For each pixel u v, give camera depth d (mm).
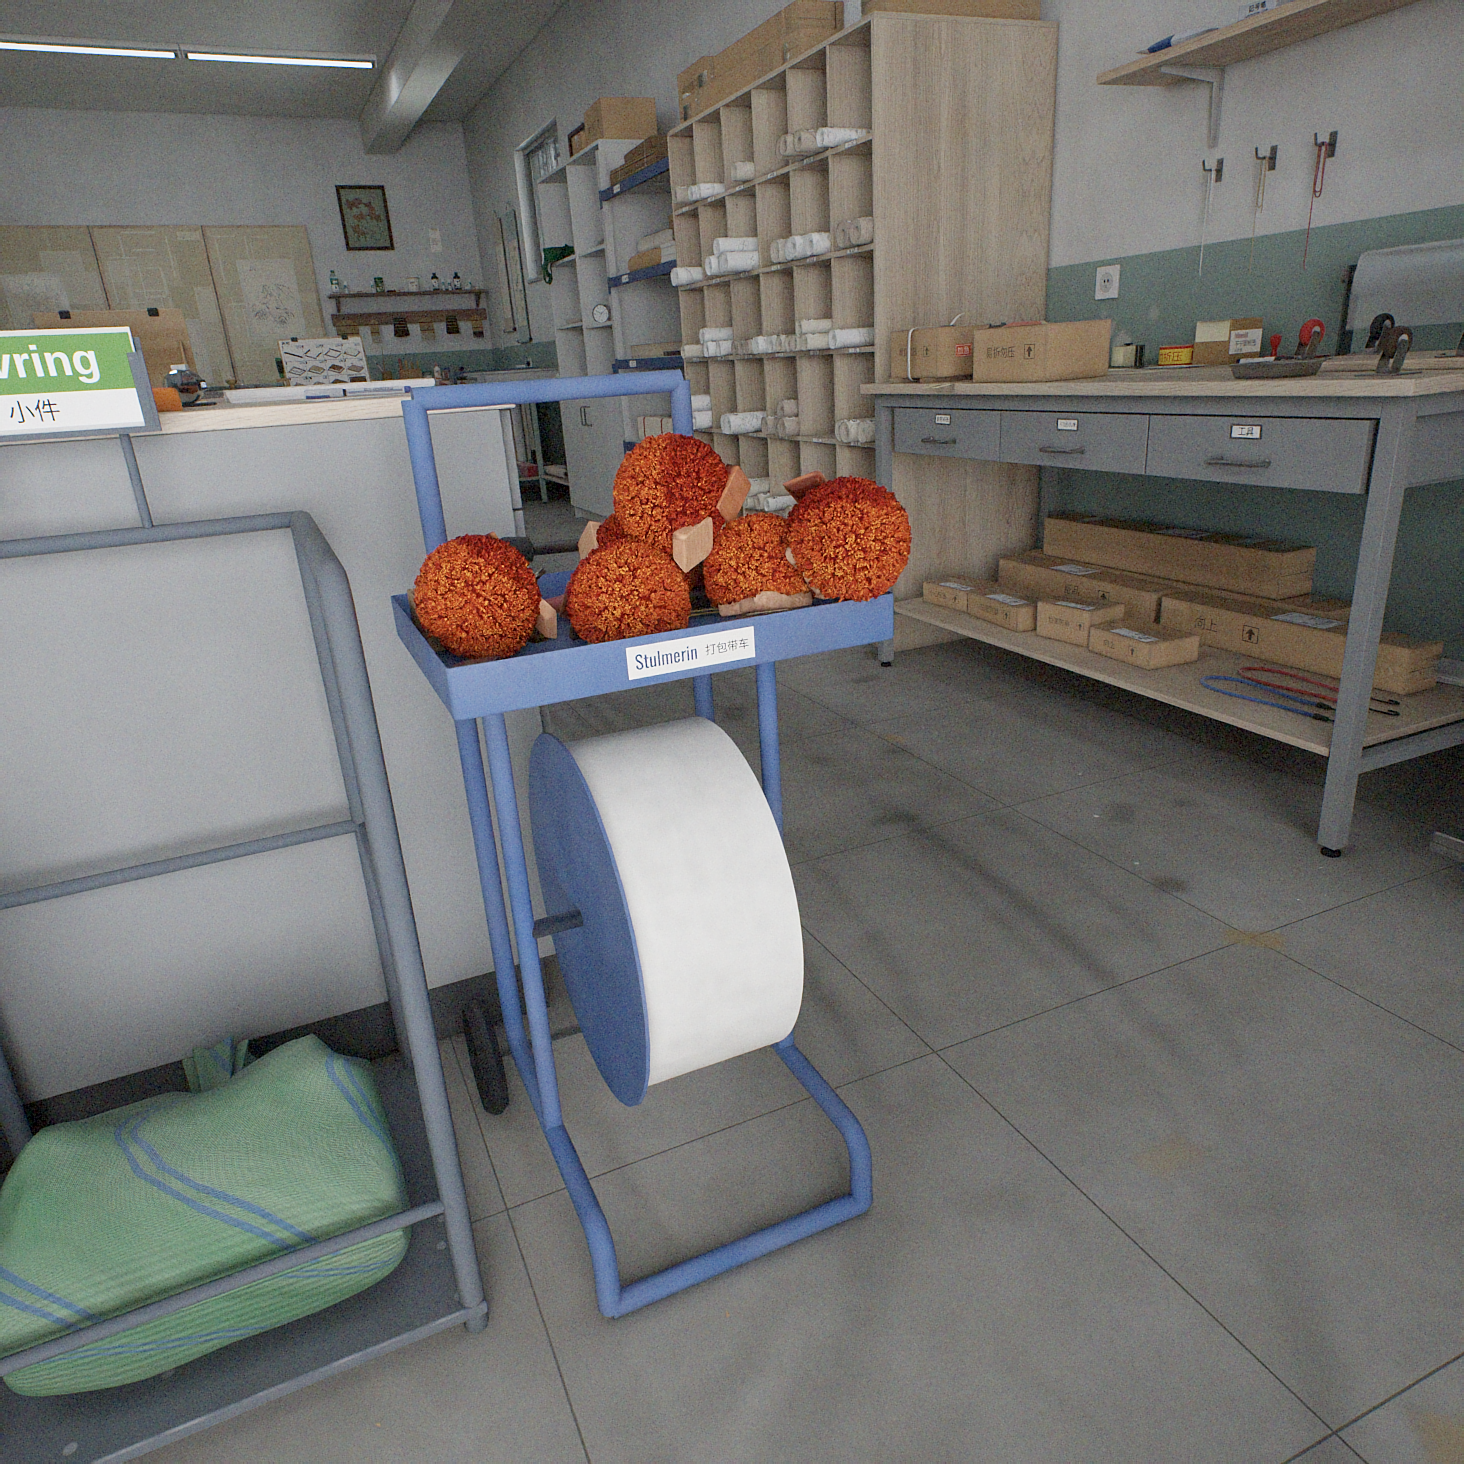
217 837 1315
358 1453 968
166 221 8567
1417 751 1907
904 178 2886
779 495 3816
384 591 1310
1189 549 2654
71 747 1219
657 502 967
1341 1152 1236
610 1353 1045
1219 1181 1205
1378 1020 1460
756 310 3832
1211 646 2483
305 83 7776
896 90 2805
